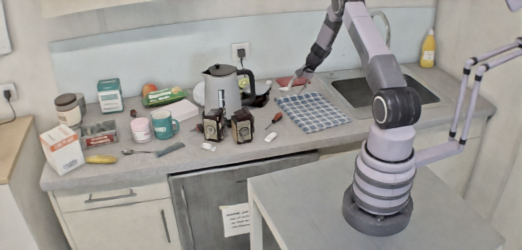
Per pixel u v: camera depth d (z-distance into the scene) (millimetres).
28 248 1502
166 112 1532
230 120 1582
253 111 1699
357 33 1008
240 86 1860
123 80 1796
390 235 1019
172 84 1873
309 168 1294
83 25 1622
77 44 1650
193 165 1410
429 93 1865
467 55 1864
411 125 921
